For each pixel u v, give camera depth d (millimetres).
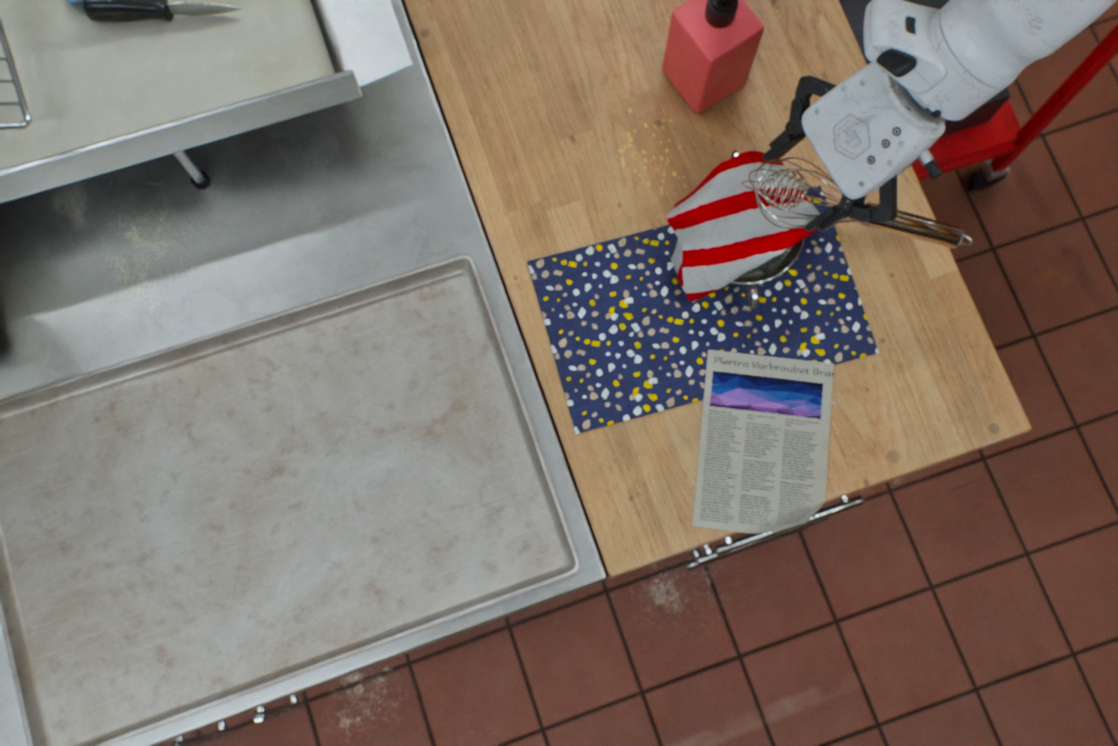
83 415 1233
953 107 938
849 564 2105
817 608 2086
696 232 1205
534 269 1279
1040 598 2097
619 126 1324
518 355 1258
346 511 1213
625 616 2076
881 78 976
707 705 2042
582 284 1276
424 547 1205
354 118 1320
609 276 1279
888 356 1264
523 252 1286
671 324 1267
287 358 1251
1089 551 2119
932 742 2036
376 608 1190
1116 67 2348
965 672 2064
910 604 2090
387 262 1280
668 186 1307
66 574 1194
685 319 1268
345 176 1304
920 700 2052
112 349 1252
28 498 1211
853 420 1247
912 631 2079
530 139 1318
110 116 1169
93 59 1184
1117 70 2346
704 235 1204
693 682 2051
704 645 2067
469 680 2046
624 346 1260
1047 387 2190
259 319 1242
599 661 2057
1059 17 853
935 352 1266
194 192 1296
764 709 2043
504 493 1220
